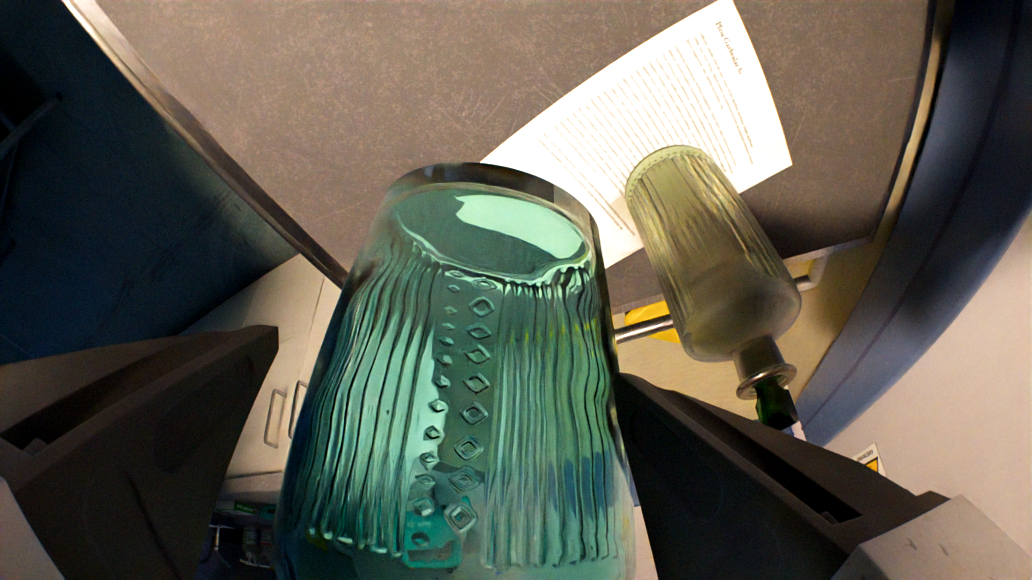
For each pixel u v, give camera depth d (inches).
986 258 8.14
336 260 12.95
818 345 28.70
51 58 12.98
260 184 9.68
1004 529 7.63
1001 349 8.50
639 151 10.56
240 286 53.78
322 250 12.83
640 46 7.77
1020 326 7.18
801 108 8.95
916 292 13.57
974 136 6.69
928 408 14.59
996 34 3.30
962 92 6.27
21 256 31.09
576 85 8.72
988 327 9.21
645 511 2.52
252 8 5.39
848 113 8.79
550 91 8.83
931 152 9.47
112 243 38.86
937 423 13.78
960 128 7.24
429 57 7.67
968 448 11.07
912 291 13.90
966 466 11.16
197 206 39.44
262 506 33.19
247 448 31.09
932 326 12.75
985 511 9.27
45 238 31.63
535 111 9.31
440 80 8.25
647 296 16.69
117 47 4.51
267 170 9.35
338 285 15.41
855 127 9.20
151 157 31.04
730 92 8.77
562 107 9.25
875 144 9.64
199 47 5.64
